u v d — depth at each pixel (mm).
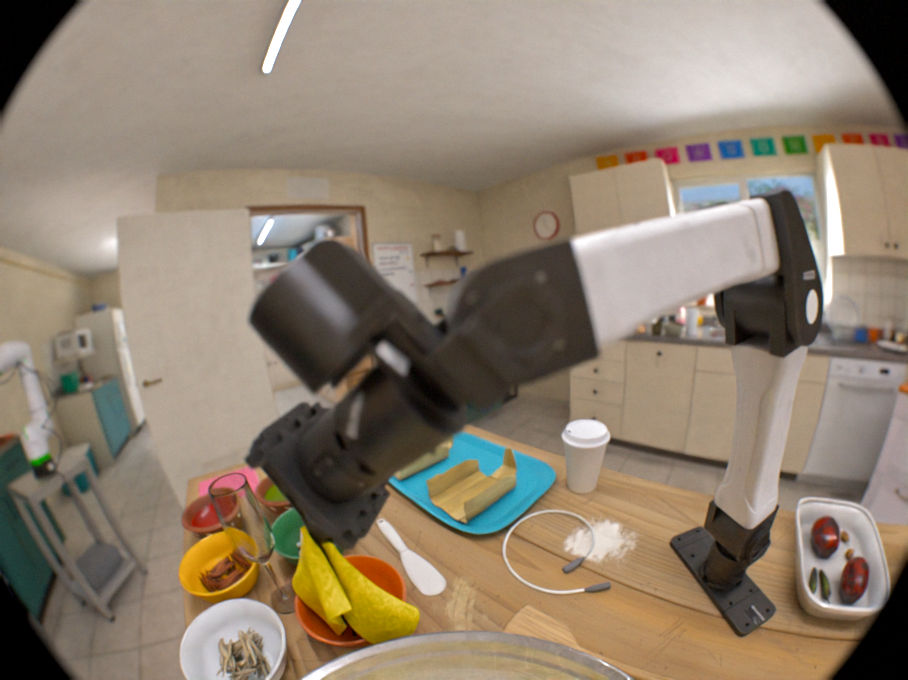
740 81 806
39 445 528
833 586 110
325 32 754
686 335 1626
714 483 1389
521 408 3151
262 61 786
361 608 218
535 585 335
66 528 881
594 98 1358
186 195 1480
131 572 855
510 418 2945
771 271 137
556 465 627
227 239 1677
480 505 486
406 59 1028
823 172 836
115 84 472
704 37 625
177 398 1457
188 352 1522
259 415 1922
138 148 947
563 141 2007
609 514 443
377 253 2574
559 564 364
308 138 1592
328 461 157
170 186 1384
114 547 783
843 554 134
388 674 174
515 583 344
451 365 123
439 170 2569
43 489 455
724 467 1474
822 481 896
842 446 777
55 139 447
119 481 1689
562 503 501
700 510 378
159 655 487
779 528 259
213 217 1575
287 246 4789
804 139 899
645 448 1942
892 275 592
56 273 1646
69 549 734
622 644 212
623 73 1066
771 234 130
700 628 188
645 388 1839
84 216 1209
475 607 312
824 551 156
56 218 969
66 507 1078
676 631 200
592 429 515
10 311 835
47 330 1463
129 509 1376
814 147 864
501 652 184
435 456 676
